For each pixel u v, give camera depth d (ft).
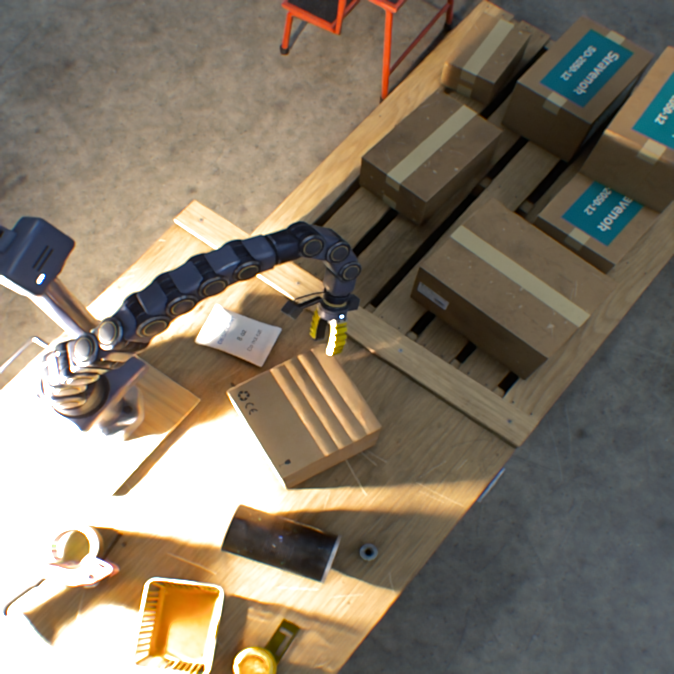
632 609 7.438
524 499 7.760
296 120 9.122
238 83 9.281
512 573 7.541
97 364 4.232
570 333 6.990
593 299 7.091
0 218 8.729
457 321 7.665
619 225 7.393
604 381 8.138
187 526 5.344
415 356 5.660
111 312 5.830
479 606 7.447
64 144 9.024
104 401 4.953
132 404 5.417
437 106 8.033
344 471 5.460
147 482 5.437
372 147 7.884
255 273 4.140
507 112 8.409
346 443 4.854
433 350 7.828
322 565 4.956
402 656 7.310
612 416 8.022
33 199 8.803
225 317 5.725
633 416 8.022
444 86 8.799
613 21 9.556
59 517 5.363
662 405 8.057
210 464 5.476
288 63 9.369
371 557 5.130
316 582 5.229
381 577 5.239
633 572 7.543
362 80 9.293
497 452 5.501
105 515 5.367
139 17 9.580
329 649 5.099
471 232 7.299
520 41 8.479
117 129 9.086
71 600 5.195
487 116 9.137
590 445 7.928
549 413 8.032
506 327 7.008
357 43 9.458
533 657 7.306
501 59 8.406
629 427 7.986
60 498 5.403
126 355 4.247
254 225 8.700
